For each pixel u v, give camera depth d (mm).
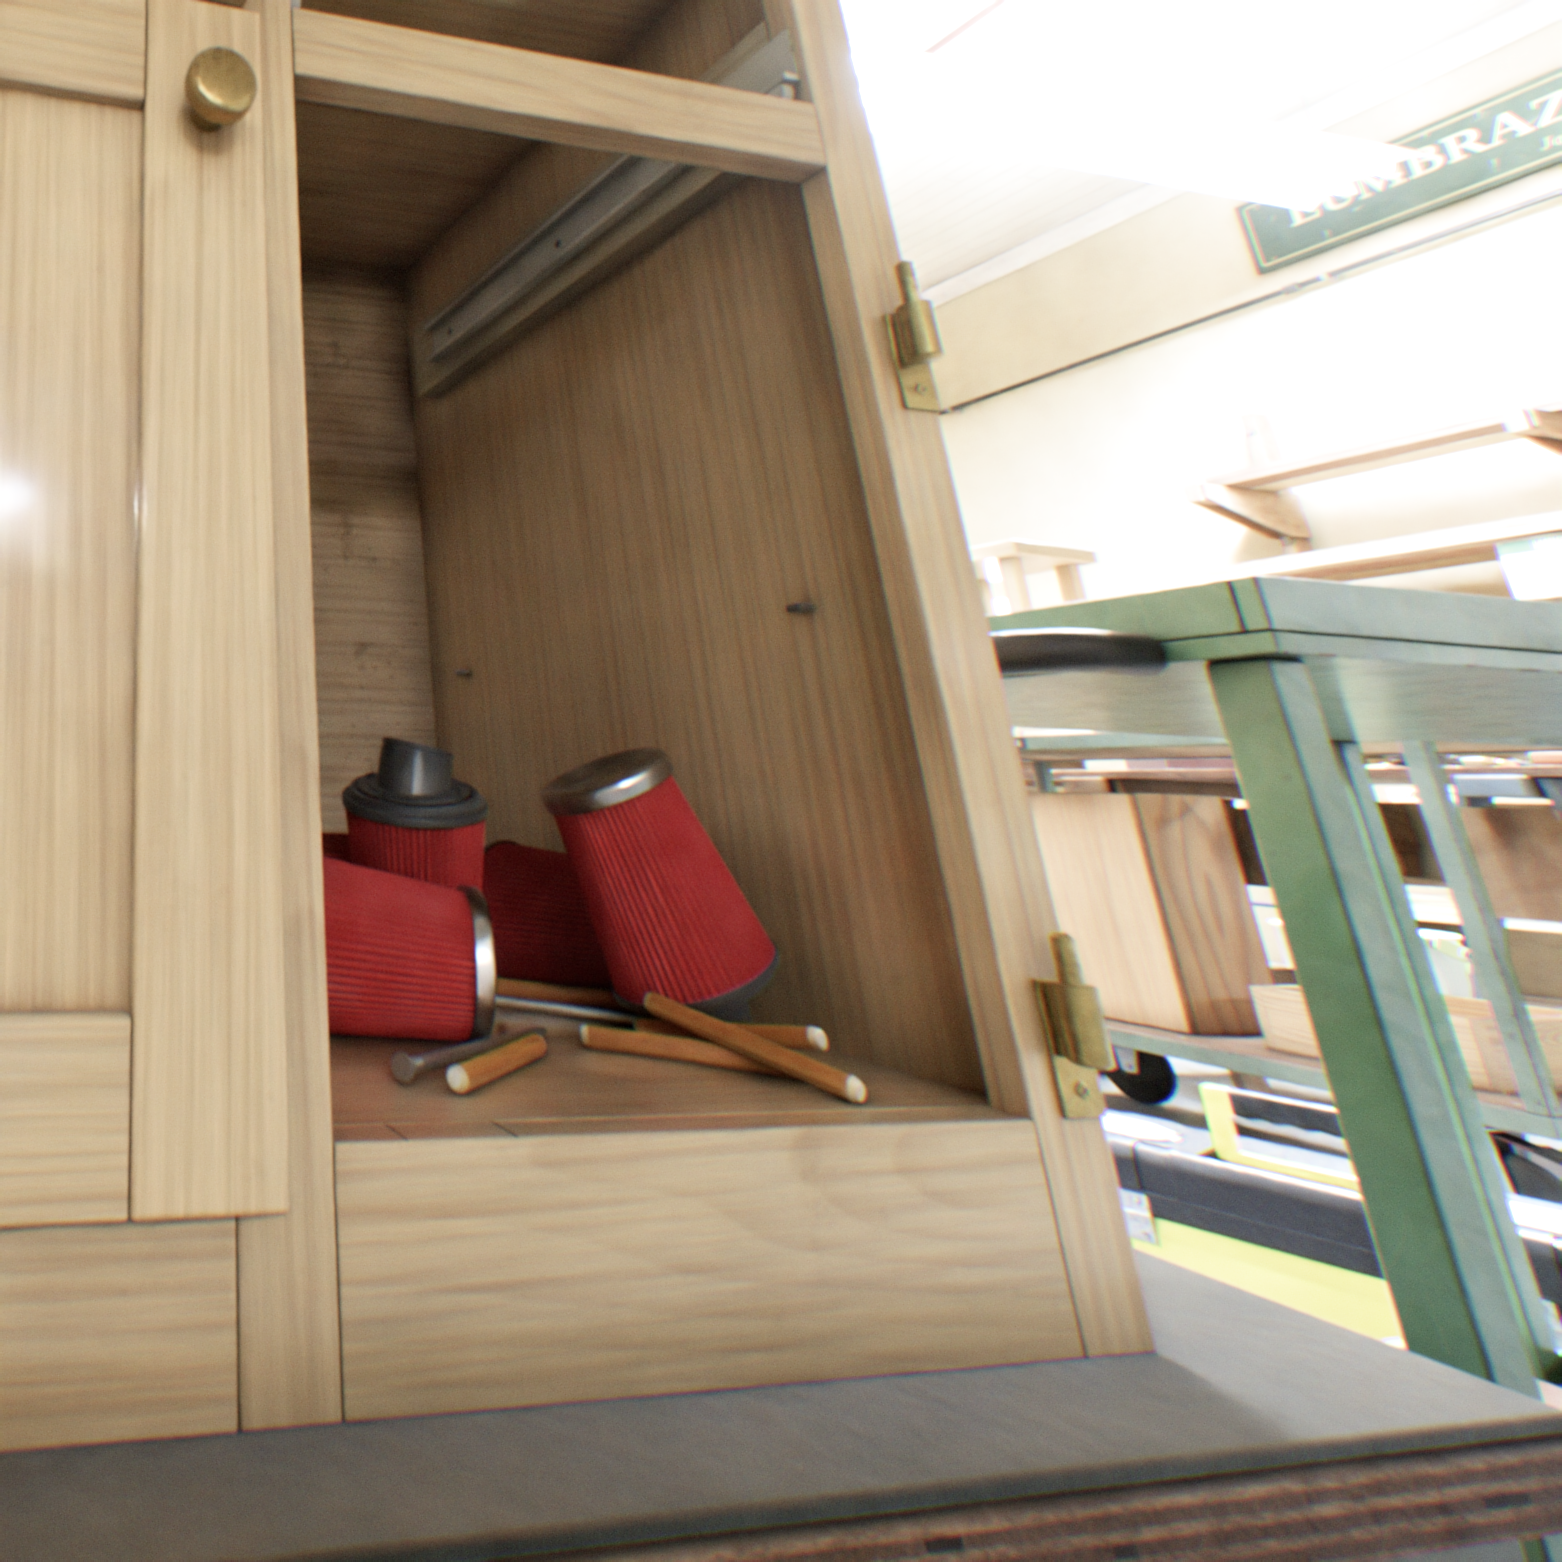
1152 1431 339
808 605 545
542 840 759
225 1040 333
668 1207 368
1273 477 3678
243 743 363
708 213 645
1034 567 2554
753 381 599
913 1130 395
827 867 526
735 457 608
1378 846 1029
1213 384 4149
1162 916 2075
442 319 924
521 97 509
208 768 358
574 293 764
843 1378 363
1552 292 3293
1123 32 3557
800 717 549
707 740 612
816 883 532
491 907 660
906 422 498
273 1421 324
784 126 540
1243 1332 407
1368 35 3532
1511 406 3100
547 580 779
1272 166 3431
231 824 354
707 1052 474
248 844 353
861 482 505
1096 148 3363
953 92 3136
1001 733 456
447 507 936
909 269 507
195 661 368
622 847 529
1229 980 2060
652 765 535
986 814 443
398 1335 339
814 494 552
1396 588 571
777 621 569
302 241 1005
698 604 627
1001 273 5007
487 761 839
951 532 484
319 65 489
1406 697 702
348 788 631
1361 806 1040
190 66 415
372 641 937
